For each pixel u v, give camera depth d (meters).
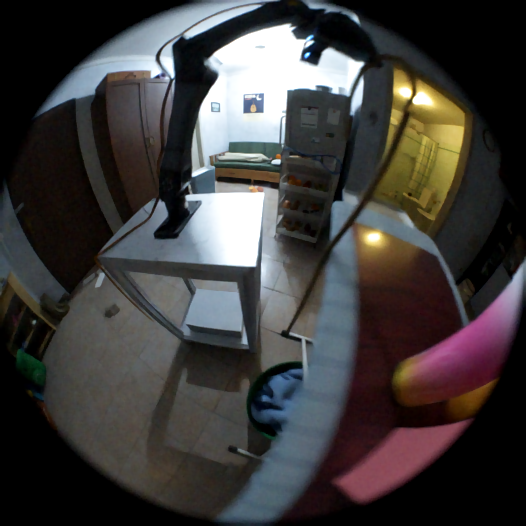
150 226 0.378
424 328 0.115
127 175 1.066
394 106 1.482
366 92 0.556
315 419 0.076
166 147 0.239
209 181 1.960
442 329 0.105
